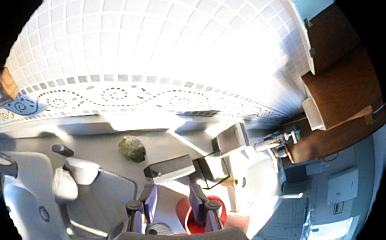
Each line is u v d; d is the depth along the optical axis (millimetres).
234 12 63
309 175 1084
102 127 206
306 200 737
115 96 157
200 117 306
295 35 70
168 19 69
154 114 248
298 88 219
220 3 54
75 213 129
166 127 292
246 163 407
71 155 171
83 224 128
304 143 492
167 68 135
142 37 82
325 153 344
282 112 420
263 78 180
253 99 263
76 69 78
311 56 78
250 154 437
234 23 77
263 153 494
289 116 526
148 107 216
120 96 161
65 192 105
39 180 85
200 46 109
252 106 306
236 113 339
